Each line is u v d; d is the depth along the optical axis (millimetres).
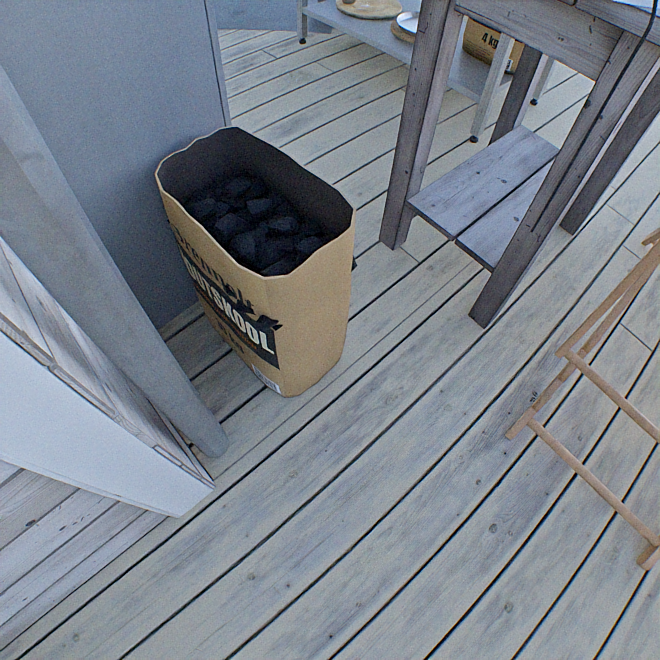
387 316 1201
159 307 1106
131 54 607
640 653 779
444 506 950
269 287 644
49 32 502
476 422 1055
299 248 760
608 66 546
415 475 986
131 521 784
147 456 594
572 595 842
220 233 781
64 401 383
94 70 584
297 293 677
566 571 869
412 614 833
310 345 857
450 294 1244
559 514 935
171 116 745
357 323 1188
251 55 1933
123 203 805
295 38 2032
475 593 853
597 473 983
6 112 224
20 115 236
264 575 869
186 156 794
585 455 1008
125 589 837
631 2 456
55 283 340
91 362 521
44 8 479
